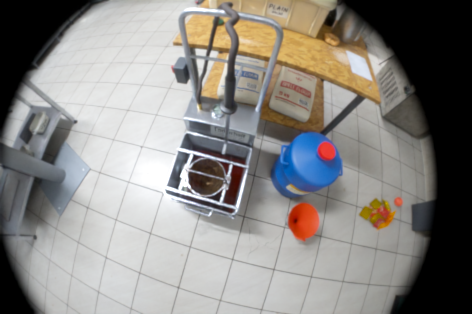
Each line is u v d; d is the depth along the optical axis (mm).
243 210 1194
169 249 1145
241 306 1051
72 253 1135
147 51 1575
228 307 1051
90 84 1506
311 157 816
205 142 1017
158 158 1289
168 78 1465
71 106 1452
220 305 1056
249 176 1245
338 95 1408
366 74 604
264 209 1192
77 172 1270
